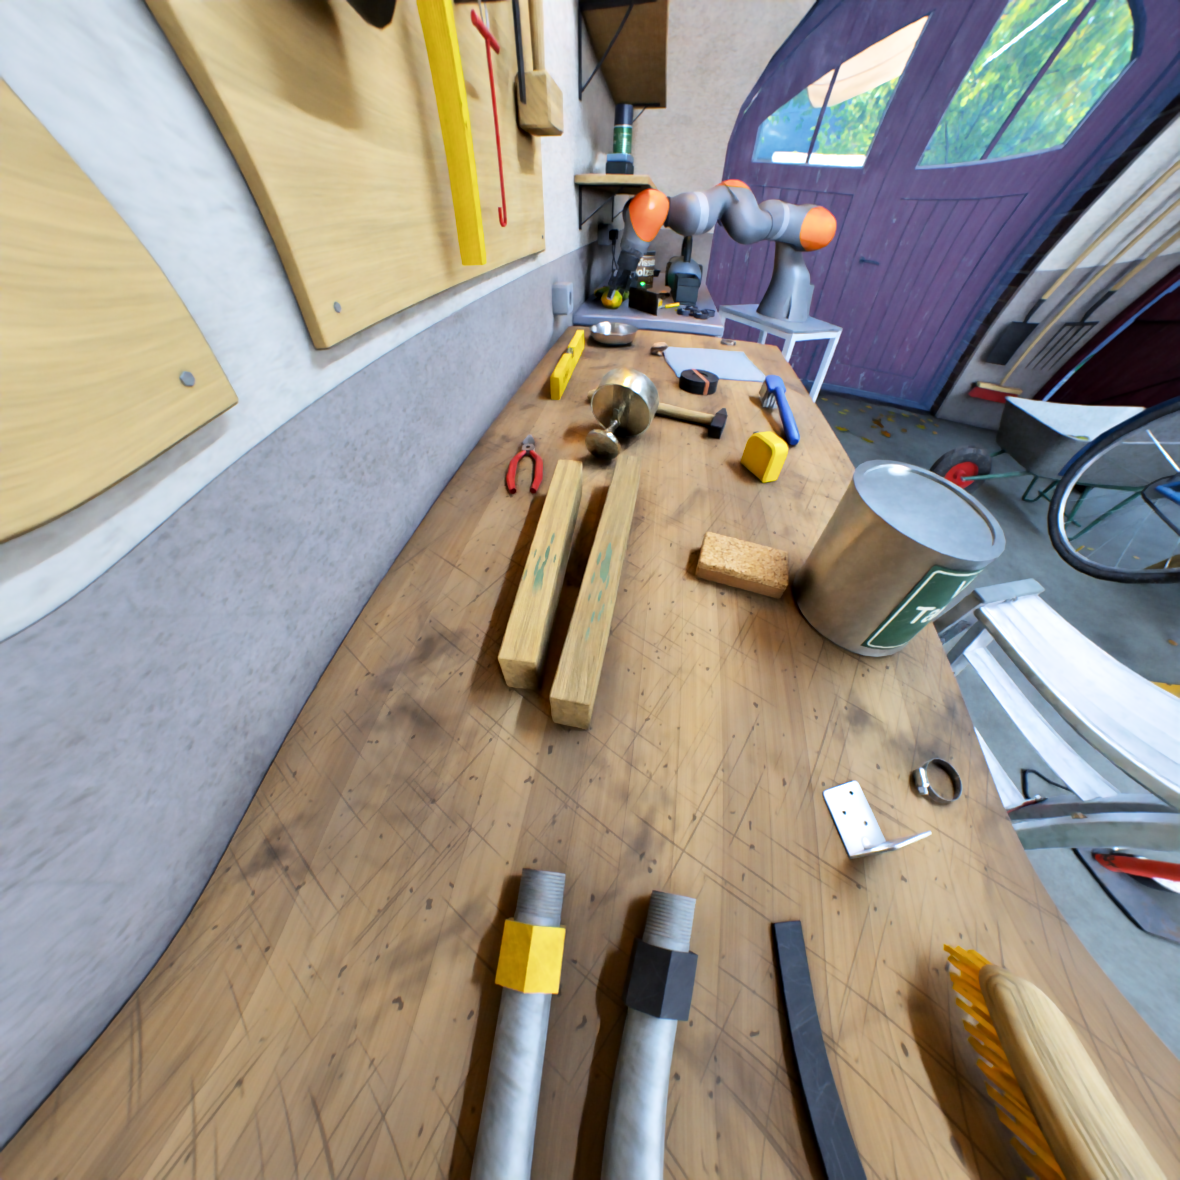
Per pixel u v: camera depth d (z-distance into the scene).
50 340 0.147
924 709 0.359
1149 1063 0.206
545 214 0.827
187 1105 0.191
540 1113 0.187
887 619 0.355
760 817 0.304
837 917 0.250
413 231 0.376
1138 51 1.851
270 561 0.311
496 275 0.648
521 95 0.476
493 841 0.295
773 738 0.348
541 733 0.355
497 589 0.468
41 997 0.186
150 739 0.218
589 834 0.299
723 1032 0.210
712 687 0.384
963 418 2.925
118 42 0.175
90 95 0.167
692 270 1.429
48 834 0.175
